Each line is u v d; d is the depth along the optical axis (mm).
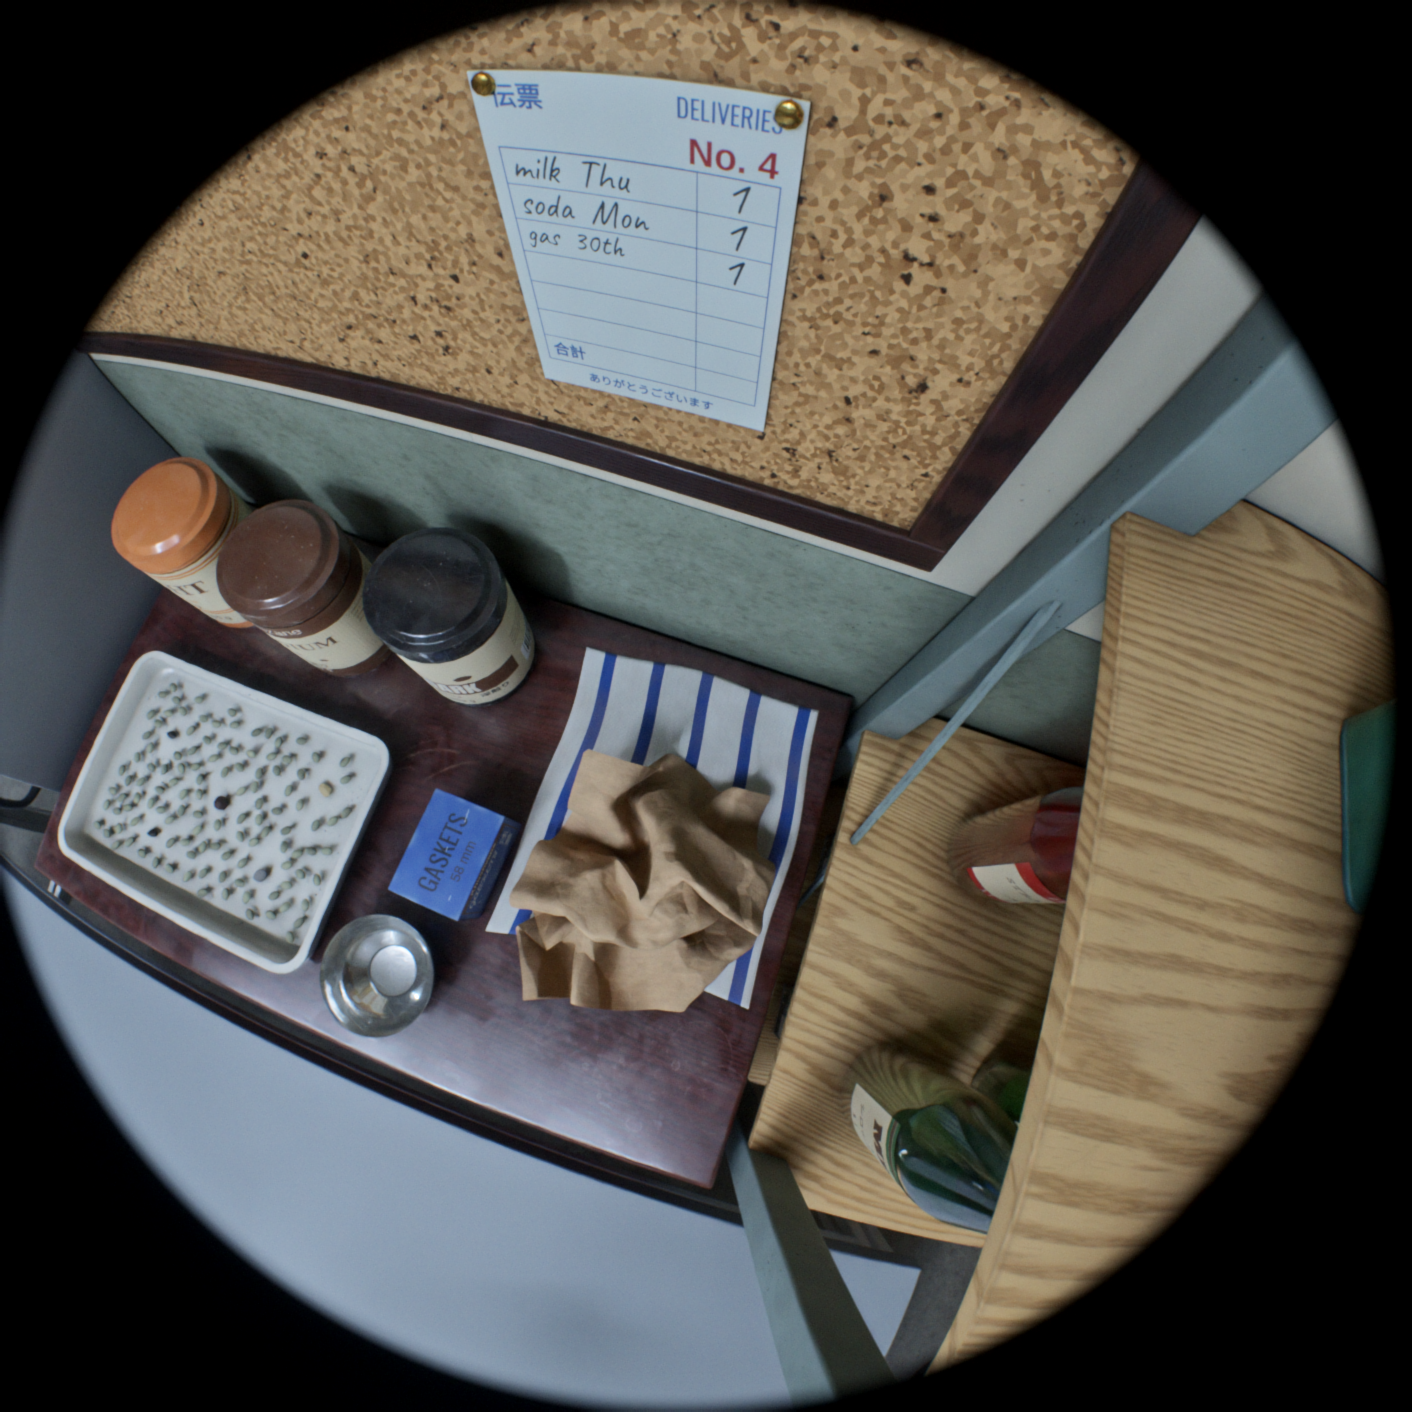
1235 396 176
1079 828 209
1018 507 315
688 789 552
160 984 623
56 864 529
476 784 573
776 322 243
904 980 517
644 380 297
